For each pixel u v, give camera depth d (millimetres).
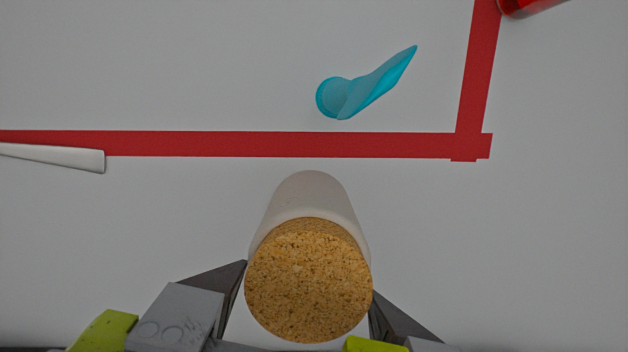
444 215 269
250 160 257
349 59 235
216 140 252
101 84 241
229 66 237
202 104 245
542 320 297
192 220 271
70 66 238
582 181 260
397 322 142
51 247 279
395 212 268
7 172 261
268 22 229
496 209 267
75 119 249
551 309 294
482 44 232
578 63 235
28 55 236
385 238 275
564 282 286
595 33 230
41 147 245
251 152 255
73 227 274
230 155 256
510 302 292
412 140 251
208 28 230
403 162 257
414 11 226
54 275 287
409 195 264
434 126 249
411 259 281
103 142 253
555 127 248
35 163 259
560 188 262
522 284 287
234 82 240
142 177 261
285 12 227
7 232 276
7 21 230
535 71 237
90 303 295
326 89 189
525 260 280
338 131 250
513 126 248
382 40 232
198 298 108
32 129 251
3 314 299
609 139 251
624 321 297
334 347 307
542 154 254
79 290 291
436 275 285
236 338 305
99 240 277
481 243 276
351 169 258
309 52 234
